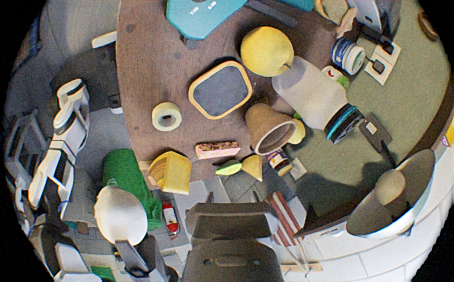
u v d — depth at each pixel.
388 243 0.185
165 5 0.119
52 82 0.346
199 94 0.240
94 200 1.215
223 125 0.360
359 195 0.347
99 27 0.451
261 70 0.193
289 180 0.672
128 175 1.163
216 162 0.495
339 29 0.179
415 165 0.092
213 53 0.208
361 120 0.351
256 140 0.293
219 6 0.121
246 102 0.331
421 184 0.063
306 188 0.582
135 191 1.110
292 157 0.648
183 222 1.682
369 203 0.173
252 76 0.278
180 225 1.601
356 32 0.257
